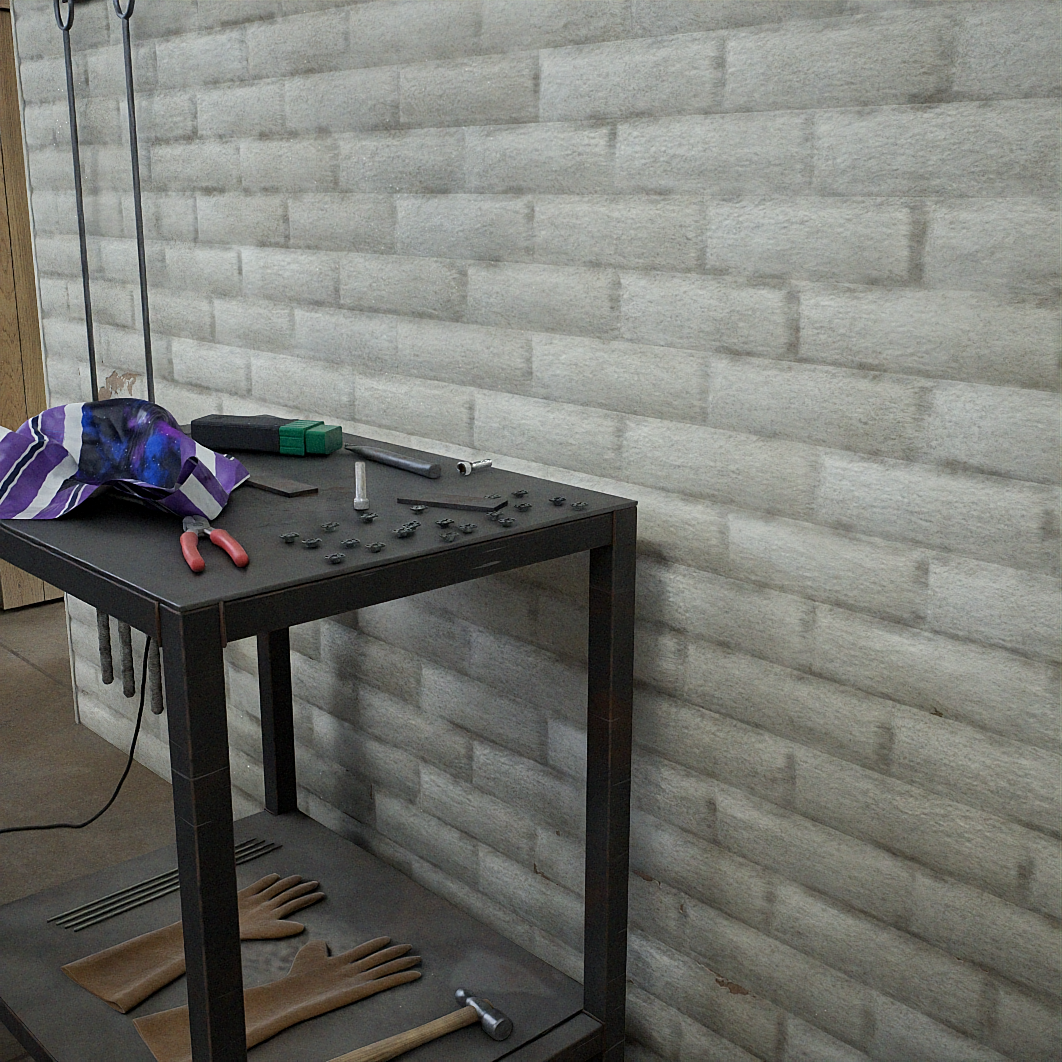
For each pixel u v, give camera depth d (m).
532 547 1.395
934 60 1.201
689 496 1.516
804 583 1.407
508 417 1.716
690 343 1.474
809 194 1.327
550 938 1.848
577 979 1.811
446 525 1.375
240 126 2.074
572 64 1.527
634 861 1.683
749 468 1.436
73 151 2.467
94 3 2.370
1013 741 1.262
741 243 1.393
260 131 2.042
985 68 1.164
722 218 1.407
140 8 2.241
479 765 1.894
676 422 1.511
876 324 1.289
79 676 2.949
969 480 1.248
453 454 1.819
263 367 2.144
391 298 1.859
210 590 1.160
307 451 1.729
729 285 1.420
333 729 2.175
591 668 1.545
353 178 1.880
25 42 2.596
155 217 2.330
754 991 1.573
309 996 1.685
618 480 1.596
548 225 1.603
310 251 1.998
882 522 1.322
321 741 2.211
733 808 1.538
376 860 2.034
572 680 1.713
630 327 1.532
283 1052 1.582
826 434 1.354
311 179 1.956
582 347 1.598
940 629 1.298
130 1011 1.660
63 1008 1.666
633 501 1.493
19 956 1.778
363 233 1.883
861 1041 1.463
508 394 1.718
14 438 1.464
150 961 1.761
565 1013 1.658
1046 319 1.162
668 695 1.595
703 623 1.525
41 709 3.082
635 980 1.727
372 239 1.870
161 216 2.313
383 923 1.860
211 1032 1.223
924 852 1.352
